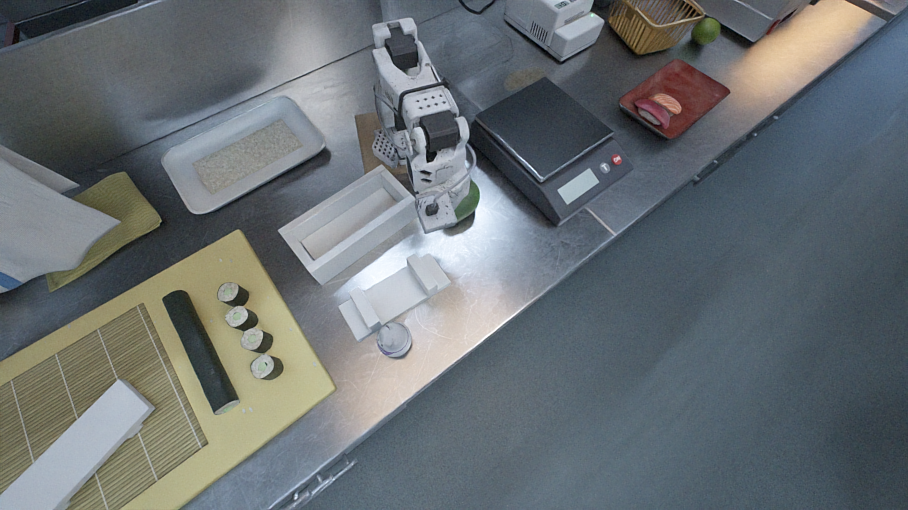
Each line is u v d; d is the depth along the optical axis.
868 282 1.478
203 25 0.567
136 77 0.565
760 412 1.253
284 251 0.561
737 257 1.518
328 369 0.485
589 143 0.585
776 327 1.387
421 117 0.331
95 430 0.416
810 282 1.473
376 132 0.628
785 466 1.182
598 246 0.575
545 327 1.371
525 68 0.759
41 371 0.461
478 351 1.327
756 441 1.213
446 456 1.177
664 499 1.136
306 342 0.487
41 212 0.412
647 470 1.170
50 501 0.385
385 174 0.563
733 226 1.585
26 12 1.177
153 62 0.564
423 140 0.325
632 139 0.676
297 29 0.661
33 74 0.490
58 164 0.589
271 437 0.438
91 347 0.476
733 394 1.277
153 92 0.595
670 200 1.640
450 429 1.212
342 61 0.758
